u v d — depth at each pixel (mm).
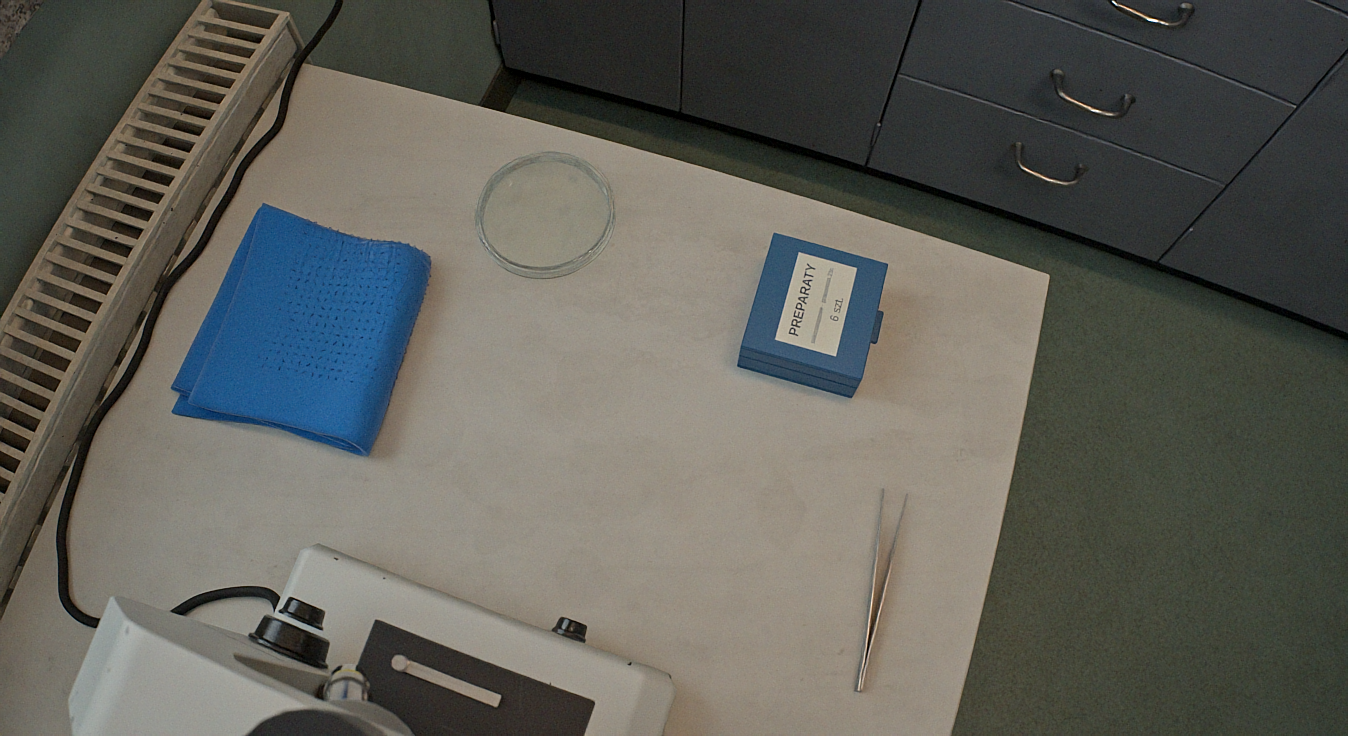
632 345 642
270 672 388
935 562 591
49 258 639
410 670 440
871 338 609
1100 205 1359
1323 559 1354
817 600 581
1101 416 1440
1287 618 1319
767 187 691
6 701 537
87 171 667
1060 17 1075
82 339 615
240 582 575
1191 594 1334
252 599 571
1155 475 1405
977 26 1134
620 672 524
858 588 584
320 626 483
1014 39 1131
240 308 622
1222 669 1291
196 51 712
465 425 618
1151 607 1327
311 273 636
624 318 649
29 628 556
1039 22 1090
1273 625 1315
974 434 623
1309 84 1001
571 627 540
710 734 549
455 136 703
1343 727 1253
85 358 613
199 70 704
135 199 658
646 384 632
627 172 693
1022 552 1358
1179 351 1485
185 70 726
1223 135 1135
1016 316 656
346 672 378
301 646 466
